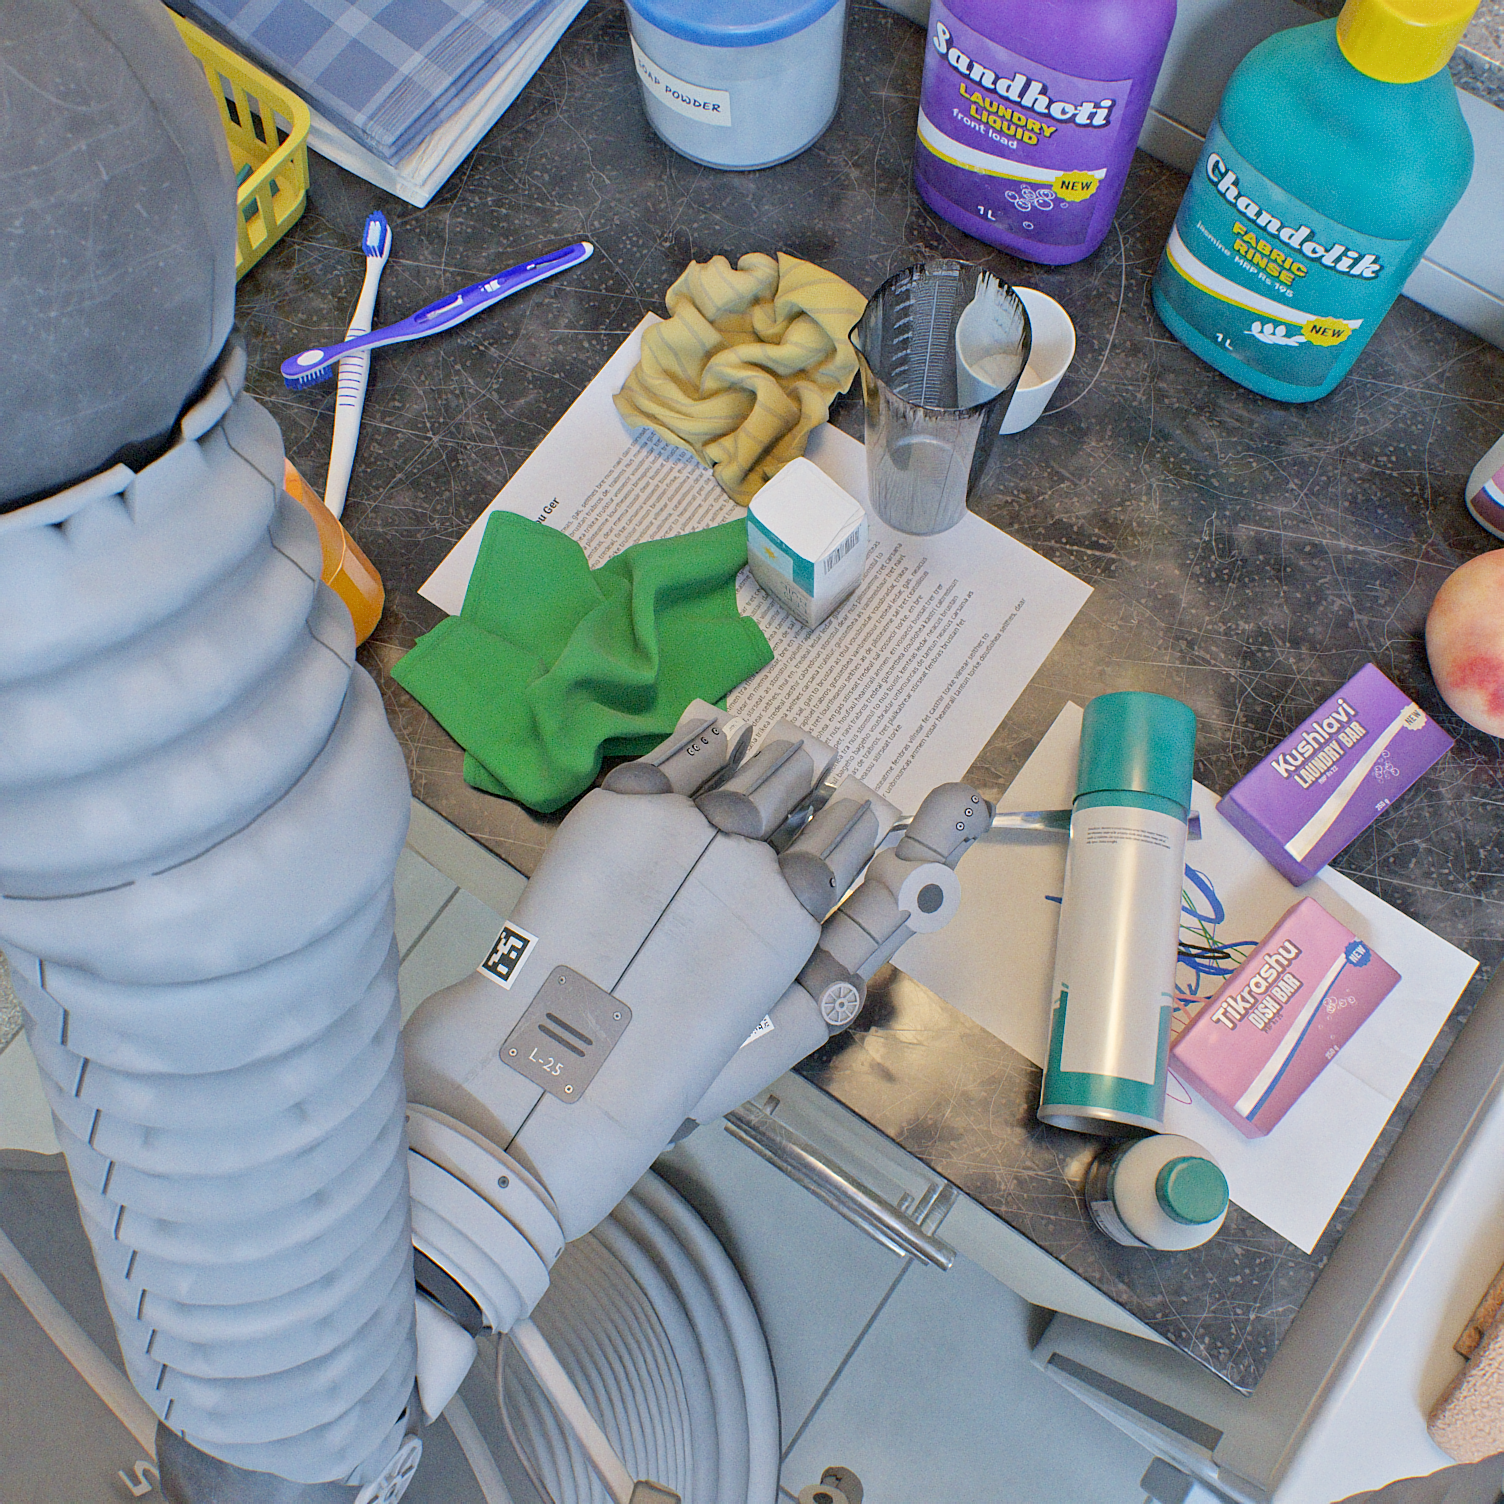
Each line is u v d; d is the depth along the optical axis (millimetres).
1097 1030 718
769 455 875
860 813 646
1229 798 794
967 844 640
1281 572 859
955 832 633
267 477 283
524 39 933
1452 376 892
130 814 282
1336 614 851
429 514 877
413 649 841
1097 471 878
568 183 939
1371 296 781
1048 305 845
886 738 834
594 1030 574
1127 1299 751
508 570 858
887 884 634
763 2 824
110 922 295
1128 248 920
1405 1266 775
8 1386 554
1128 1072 711
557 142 947
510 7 919
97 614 258
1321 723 802
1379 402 888
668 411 865
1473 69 745
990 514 872
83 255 225
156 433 262
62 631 256
